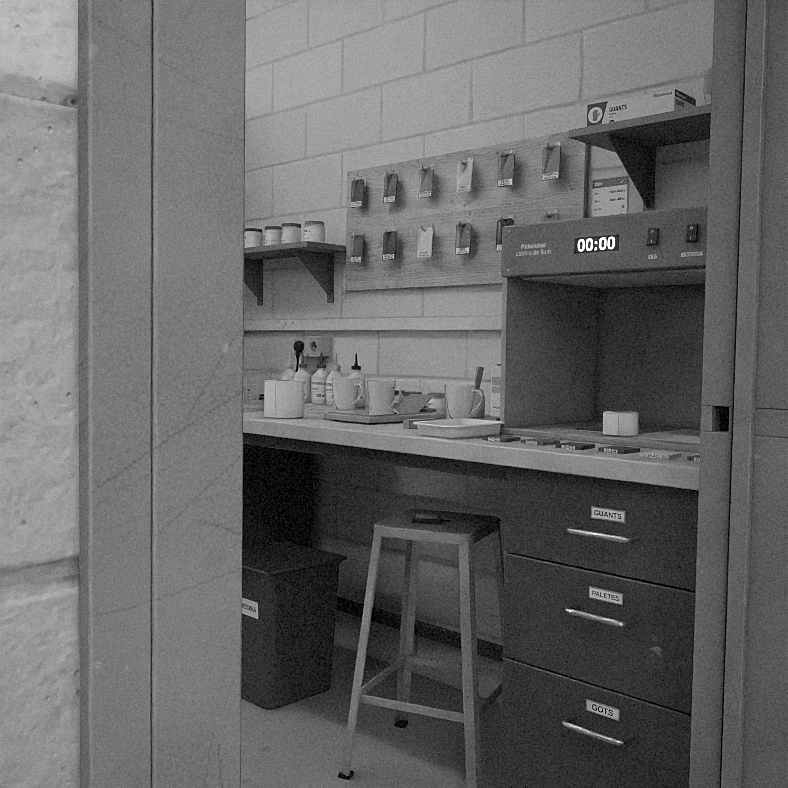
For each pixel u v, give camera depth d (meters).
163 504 0.405
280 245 3.181
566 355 2.312
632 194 2.442
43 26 0.369
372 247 3.113
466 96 2.835
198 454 0.417
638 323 2.335
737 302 1.220
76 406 0.386
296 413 2.510
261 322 3.553
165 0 0.394
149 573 0.401
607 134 2.254
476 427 2.053
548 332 2.250
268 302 3.560
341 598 3.202
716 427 1.274
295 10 3.400
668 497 1.648
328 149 3.291
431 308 2.960
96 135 0.374
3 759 0.371
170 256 0.402
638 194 2.429
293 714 2.703
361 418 2.348
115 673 0.392
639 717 1.700
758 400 1.217
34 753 0.380
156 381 0.400
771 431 1.206
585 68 2.533
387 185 3.009
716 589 1.265
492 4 2.755
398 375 3.075
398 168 3.017
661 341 2.291
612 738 1.693
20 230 0.366
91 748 0.386
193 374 0.413
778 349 1.196
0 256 0.361
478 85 2.800
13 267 0.365
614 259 1.917
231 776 0.439
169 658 0.411
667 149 2.368
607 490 1.736
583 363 2.371
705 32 2.288
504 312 2.128
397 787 2.264
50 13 0.371
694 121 2.114
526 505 1.870
